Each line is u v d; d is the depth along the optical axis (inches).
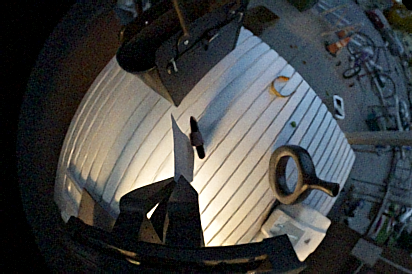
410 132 21.33
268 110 17.75
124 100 12.75
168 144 14.77
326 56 58.05
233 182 17.02
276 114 18.61
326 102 47.43
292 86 18.64
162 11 5.95
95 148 11.79
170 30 9.07
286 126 18.58
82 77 10.70
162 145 14.58
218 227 16.82
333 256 22.57
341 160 22.57
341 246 23.14
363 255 15.24
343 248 22.22
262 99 17.45
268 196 18.43
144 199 2.65
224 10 6.64
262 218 18.43
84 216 9.83
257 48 16.89
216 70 15.66
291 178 19.28
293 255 2.08
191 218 2.68
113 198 13.17
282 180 16.58
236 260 2.09
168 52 6.52
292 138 18.94
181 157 5.95
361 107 69.01
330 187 8.63
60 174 9.07
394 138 28.38
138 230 2.09
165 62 6.99
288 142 18.80
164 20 7.13
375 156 78.98
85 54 8.25
